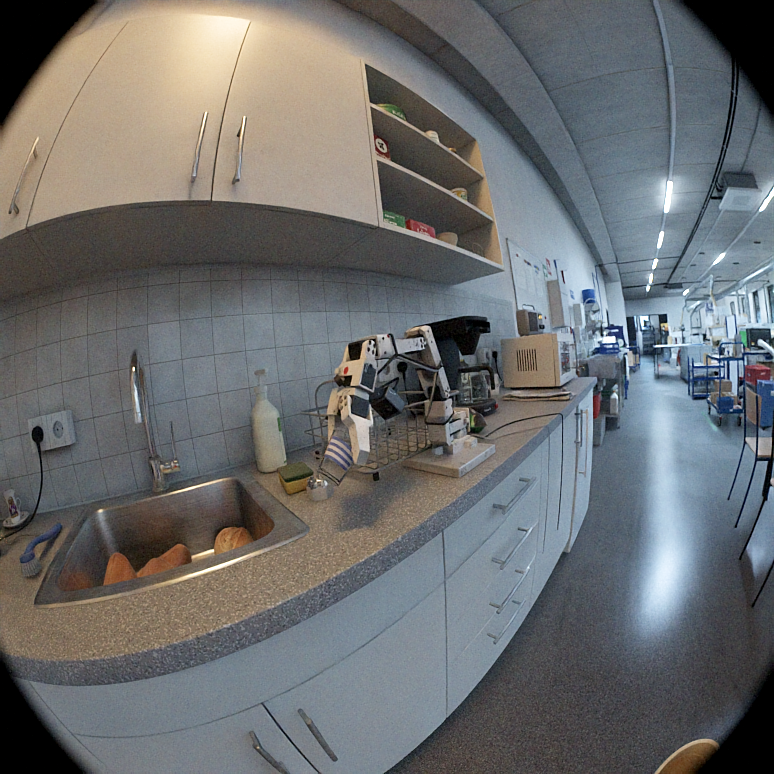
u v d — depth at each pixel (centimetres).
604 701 46.8
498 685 74.4
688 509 119.5
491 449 62.8
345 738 33.0
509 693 69.2
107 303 49.5
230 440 76.1
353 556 33.8
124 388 54.5
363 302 109.6
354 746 34.1
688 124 107.5
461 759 47.0
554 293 271.6
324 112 59.2
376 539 37.3
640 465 208.9
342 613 35.1
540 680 69.9
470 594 58.3
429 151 100.6
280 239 69.5
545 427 77.6
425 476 57.4
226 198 45.4
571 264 396.3
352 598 36.4
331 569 31.4
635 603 82.4
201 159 40.2
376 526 40.8
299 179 56.4
